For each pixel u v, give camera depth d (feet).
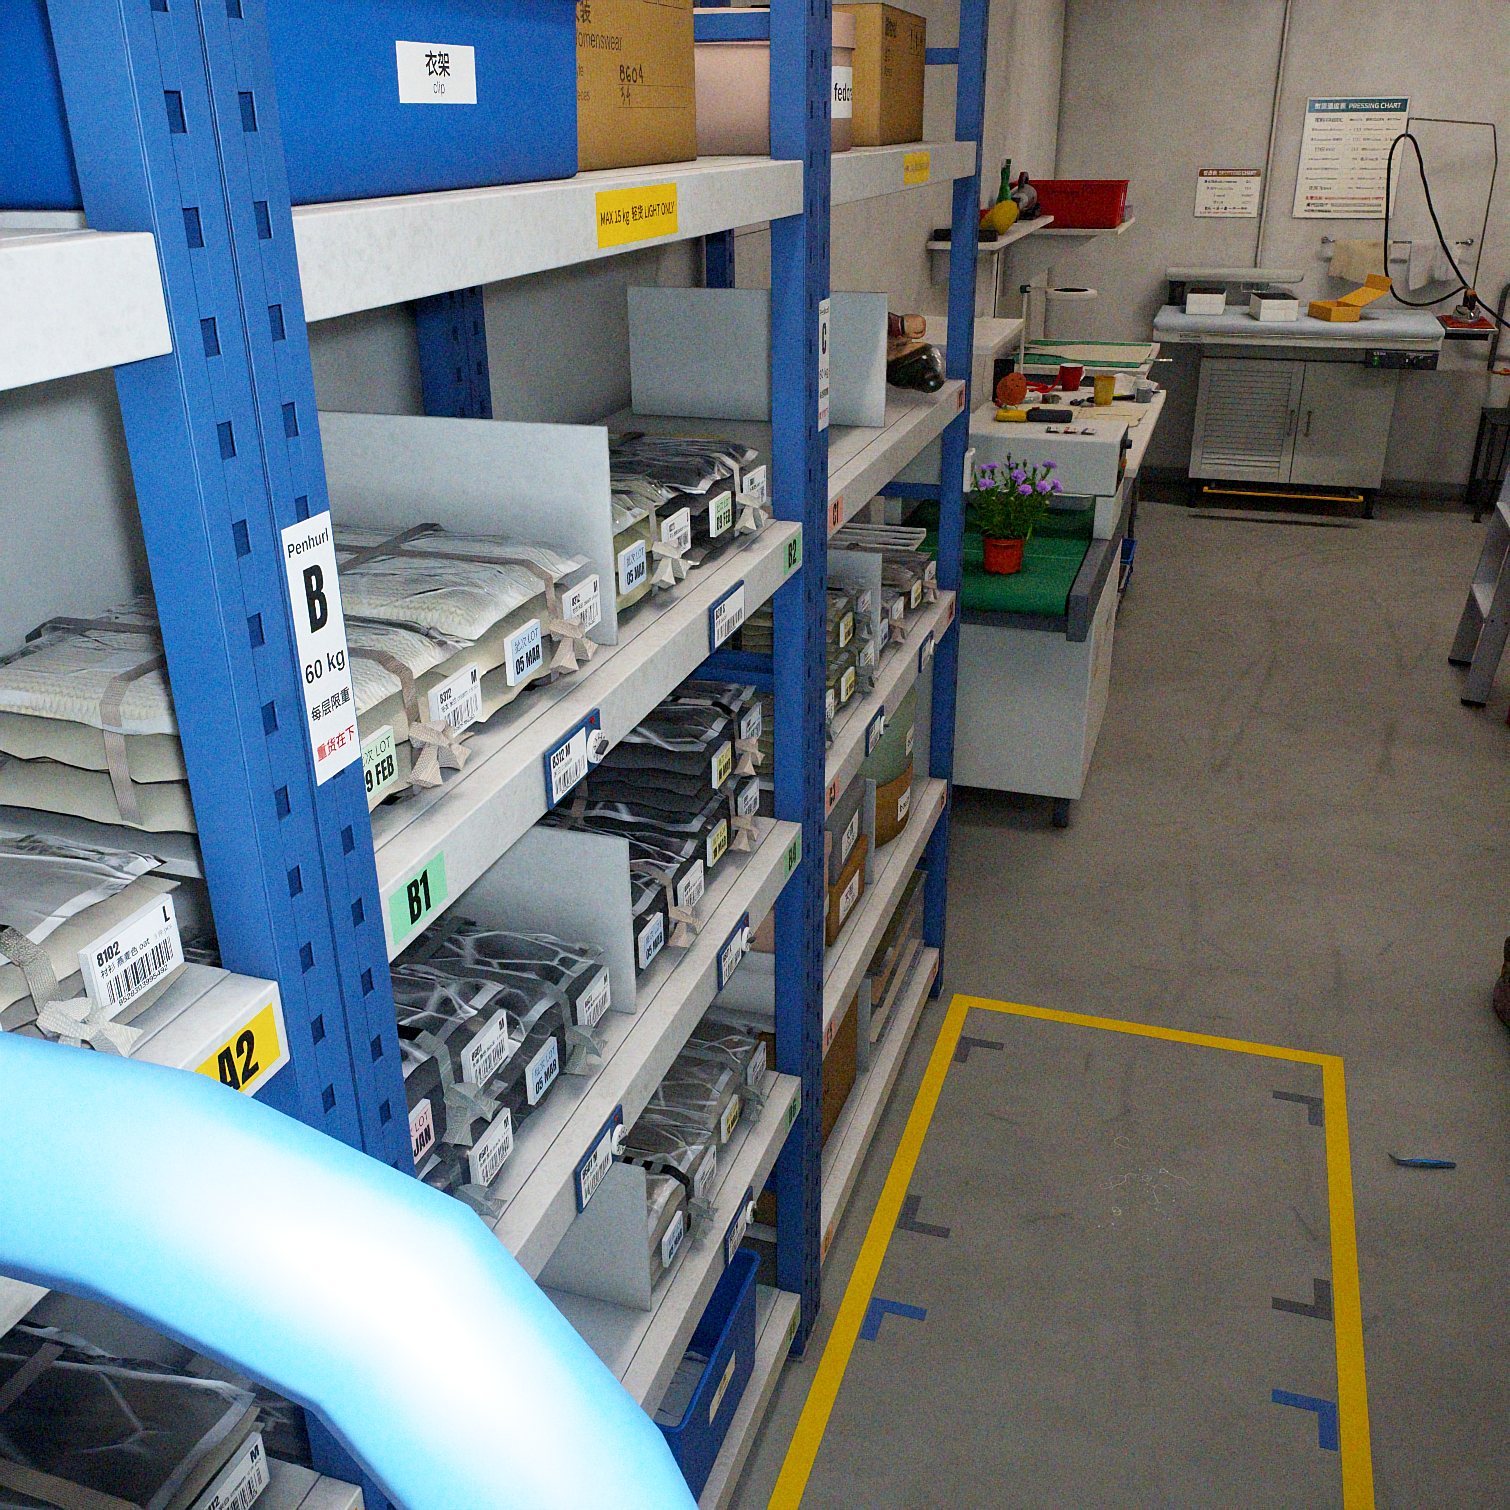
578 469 4.191
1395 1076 9.555
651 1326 5.370
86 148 2.165
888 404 7.964
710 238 8.854
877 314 7.168
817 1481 6.772
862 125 7.014
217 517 2.382
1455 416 23.057
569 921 4.835
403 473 4.376
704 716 5.641
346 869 2.870
